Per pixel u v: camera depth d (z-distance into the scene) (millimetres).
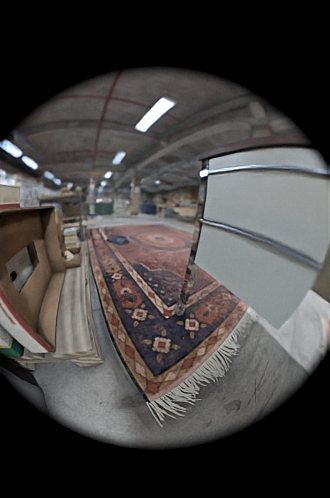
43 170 3592
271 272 170
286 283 137
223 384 226
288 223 126
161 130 2287
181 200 9661
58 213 1334
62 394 129
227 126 1254
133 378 268
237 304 640
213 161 258
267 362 246
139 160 4845
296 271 118
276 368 194
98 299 625
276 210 144
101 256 1162
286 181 103
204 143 2682
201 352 375
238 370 265
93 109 1012
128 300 650
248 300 222
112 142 2917
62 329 279
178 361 343
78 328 304
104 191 8163
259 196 171
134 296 682
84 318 349
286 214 126
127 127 2004
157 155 3723
